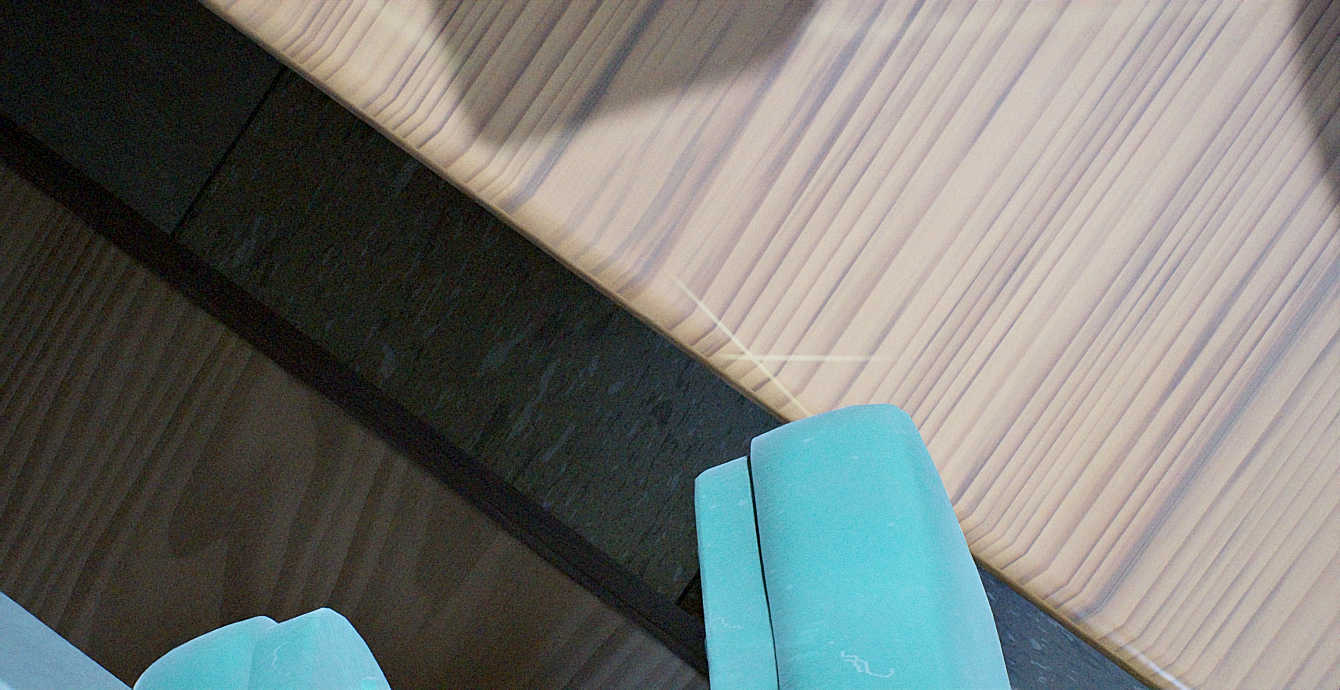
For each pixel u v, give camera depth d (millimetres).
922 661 136
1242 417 375
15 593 948
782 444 154
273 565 938
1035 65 376
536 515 976
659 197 382
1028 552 379
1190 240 374
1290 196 373
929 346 379
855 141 379
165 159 1159
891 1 377
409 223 1149
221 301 962
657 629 938
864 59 378
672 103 381
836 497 148
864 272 379
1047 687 1129
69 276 941
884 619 139
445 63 385
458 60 384
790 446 153
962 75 377
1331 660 375
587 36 382
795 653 138
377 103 387
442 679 933
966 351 378
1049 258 377
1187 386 375
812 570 143
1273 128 373
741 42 380
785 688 136
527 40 383
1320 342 373
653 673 925
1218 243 374
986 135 377
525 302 1145
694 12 380
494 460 1149
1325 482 374
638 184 382
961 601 145
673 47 381
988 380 378
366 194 1150
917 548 144
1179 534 376
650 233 382
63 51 1162
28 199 941
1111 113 375
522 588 928
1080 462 377
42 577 947
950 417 379
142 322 939
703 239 382
